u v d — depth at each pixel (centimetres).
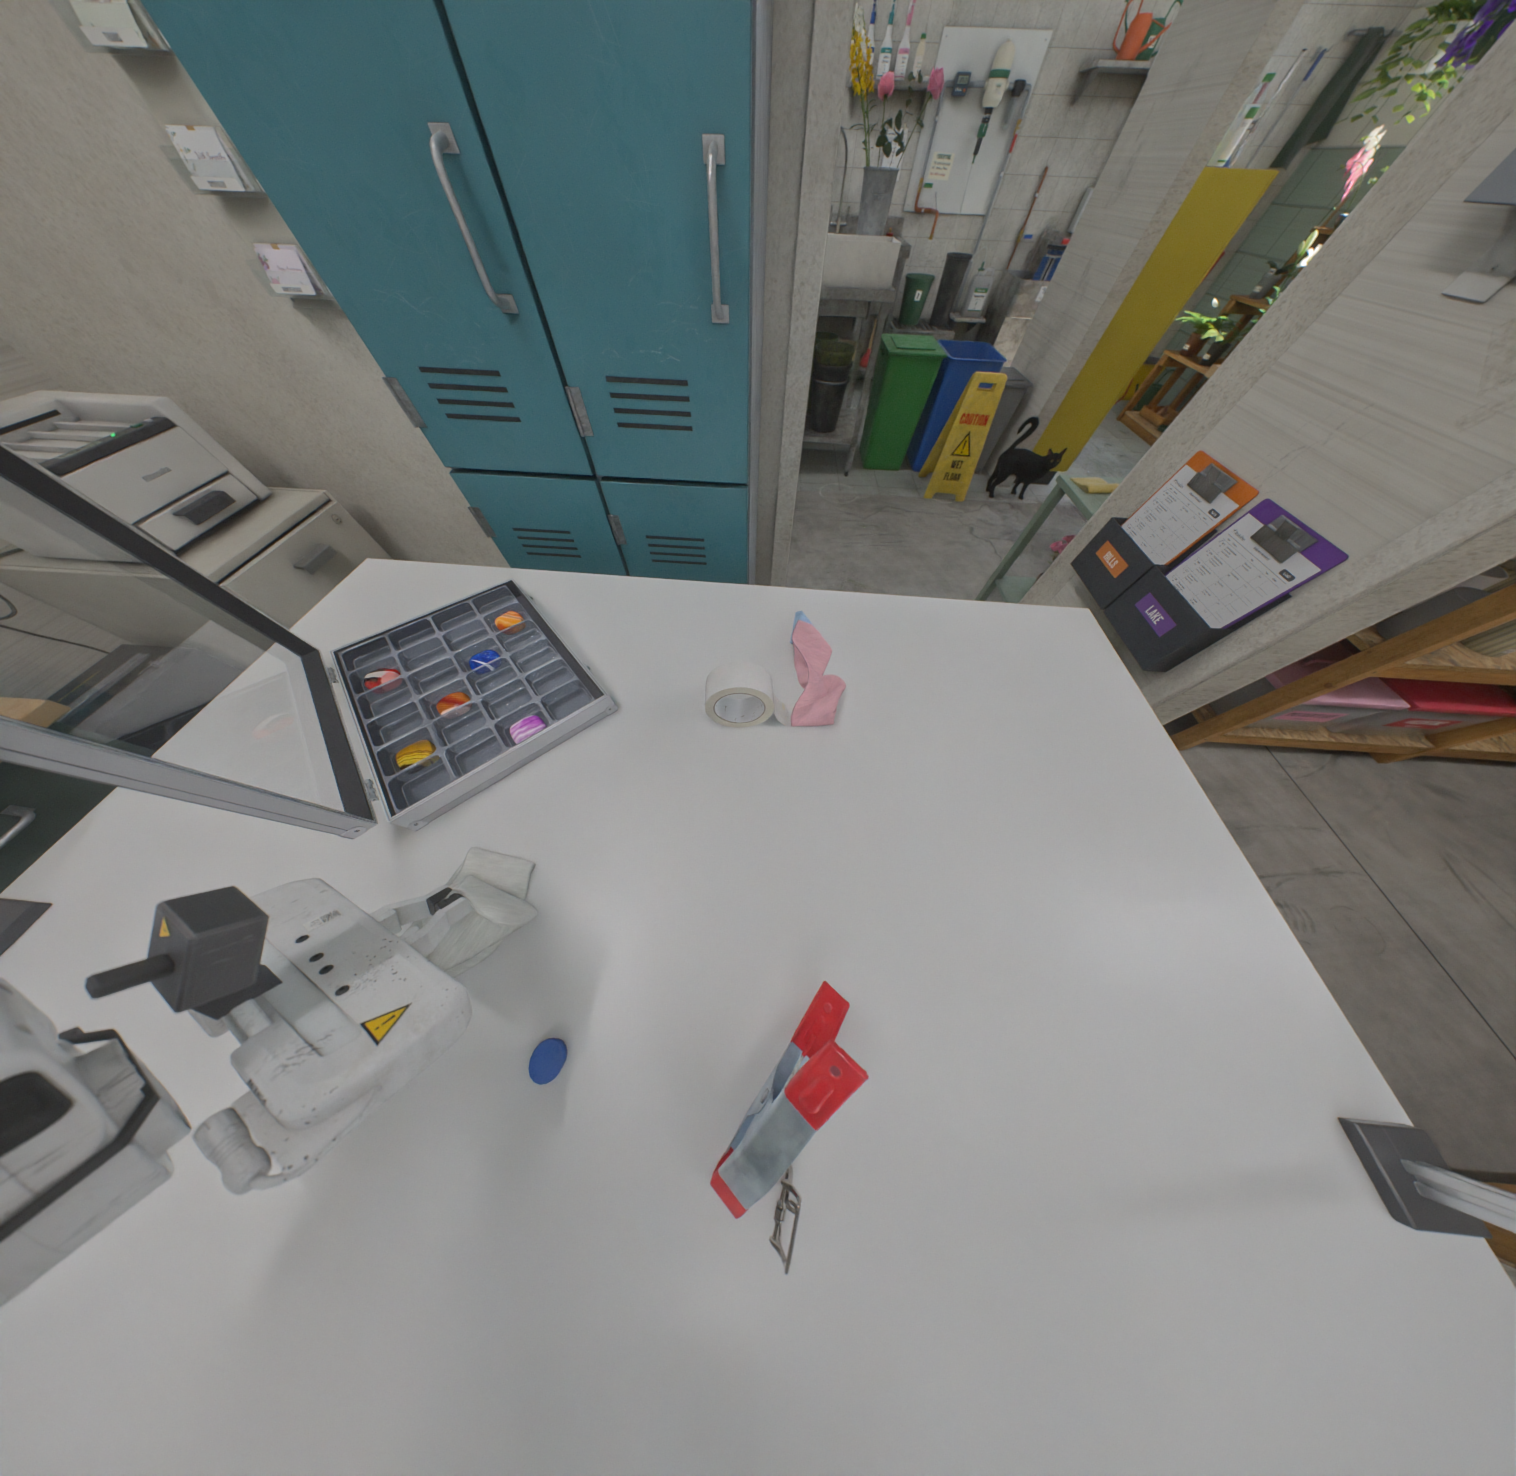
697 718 49.2
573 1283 24.5
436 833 40.2
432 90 34.0
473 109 35.1
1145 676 95.4
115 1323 23.3
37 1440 21.1
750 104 33.7
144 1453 21.0
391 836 39.9
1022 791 44.5
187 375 87.6
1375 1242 26.2
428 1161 27.3
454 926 34.4
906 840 41.0
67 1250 13.9
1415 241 58.6
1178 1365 23.3
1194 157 147.2
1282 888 116.7
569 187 38.1
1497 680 99.2
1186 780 45.8
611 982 33.4
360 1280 24.4
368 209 40.1
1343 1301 24.8
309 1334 23.2
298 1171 15.5
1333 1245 26.1
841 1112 29.2
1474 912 114.1
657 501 66.2
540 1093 29.4
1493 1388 23.1
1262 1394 22.8
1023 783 45.1
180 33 32.5
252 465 105.2
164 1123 15.9
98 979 14.6
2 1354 22.6
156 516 80.2
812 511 234.6
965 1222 26.3
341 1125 16.7
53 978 32.6
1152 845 41.3
